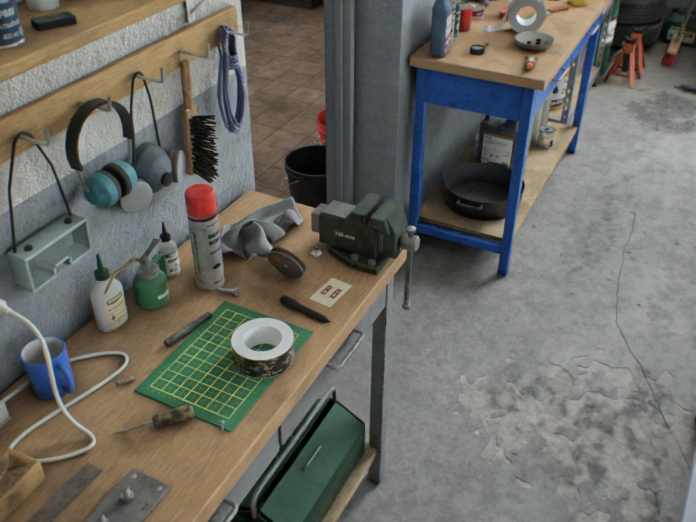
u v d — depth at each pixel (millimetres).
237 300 1647
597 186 3832
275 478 2153
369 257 1749
